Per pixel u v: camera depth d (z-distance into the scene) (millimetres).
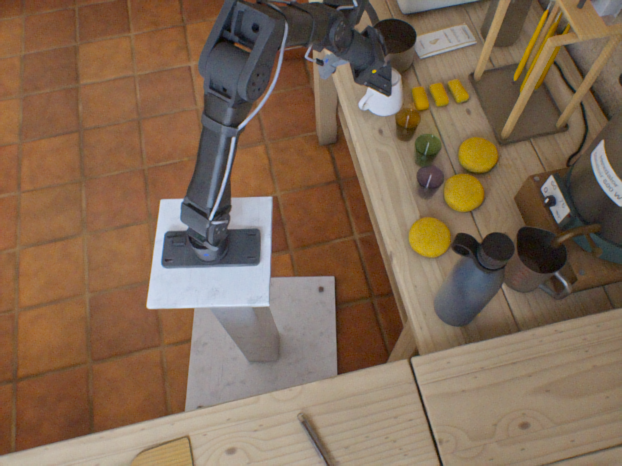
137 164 2076
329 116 1932
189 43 2356
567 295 894
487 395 843
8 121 2185
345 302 1811
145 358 1742
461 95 1160
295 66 2277
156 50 2337
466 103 1172
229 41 767
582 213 865
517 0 1081
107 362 1742
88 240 1937
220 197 822
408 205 1064
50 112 2200
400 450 811
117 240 1934
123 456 817
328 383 857
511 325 952
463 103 1173
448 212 1055
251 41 753
